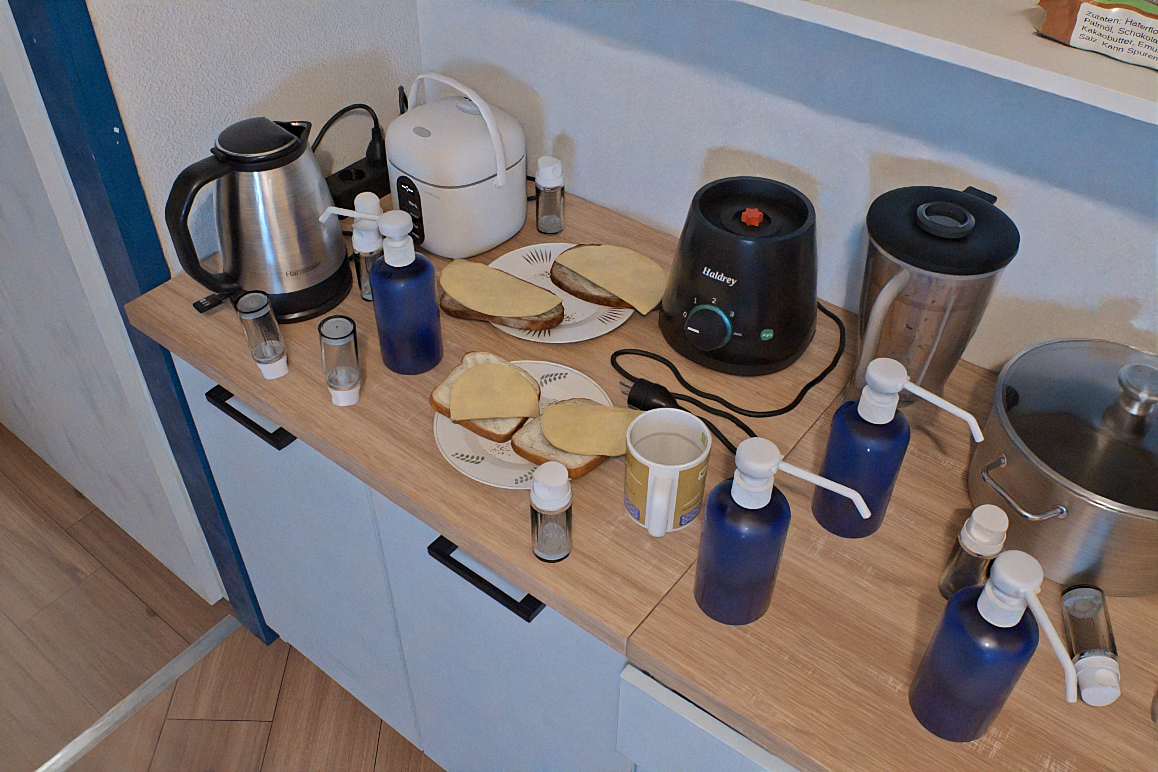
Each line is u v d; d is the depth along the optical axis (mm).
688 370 1171
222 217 1154
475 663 1253
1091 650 843
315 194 1165
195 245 1325
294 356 1184
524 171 1317
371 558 1283
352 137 1471
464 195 1252
